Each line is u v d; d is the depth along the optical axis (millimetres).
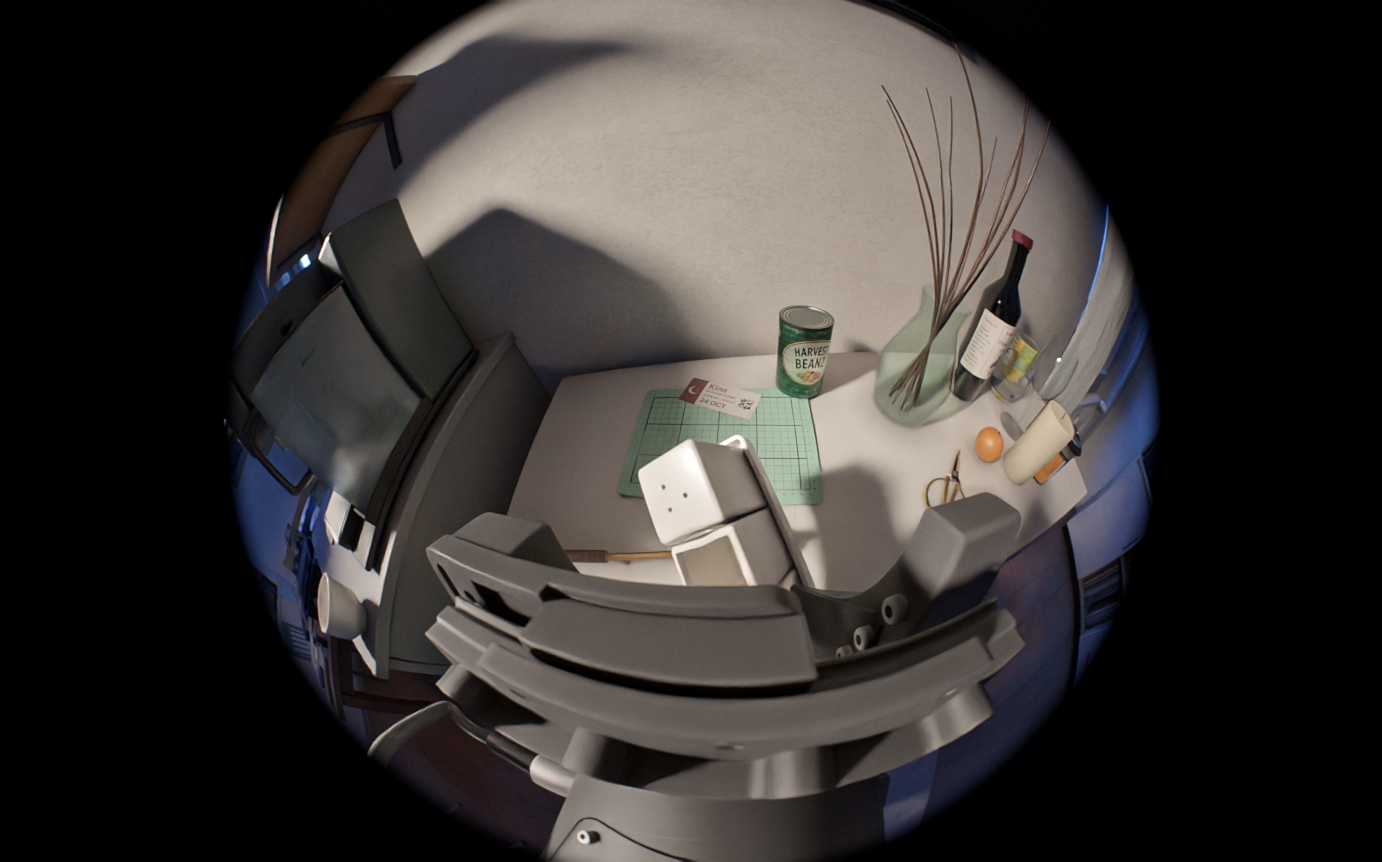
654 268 347
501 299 367
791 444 318
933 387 339
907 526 226
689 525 123
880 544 223
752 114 170
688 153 218
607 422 390
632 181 246
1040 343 294
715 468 134
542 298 375
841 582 210
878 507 249
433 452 250
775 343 443
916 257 278
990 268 235
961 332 359
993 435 214
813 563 229
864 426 319
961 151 107
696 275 355
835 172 214
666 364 457
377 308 159
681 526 125
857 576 209
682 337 442
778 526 161
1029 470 170
